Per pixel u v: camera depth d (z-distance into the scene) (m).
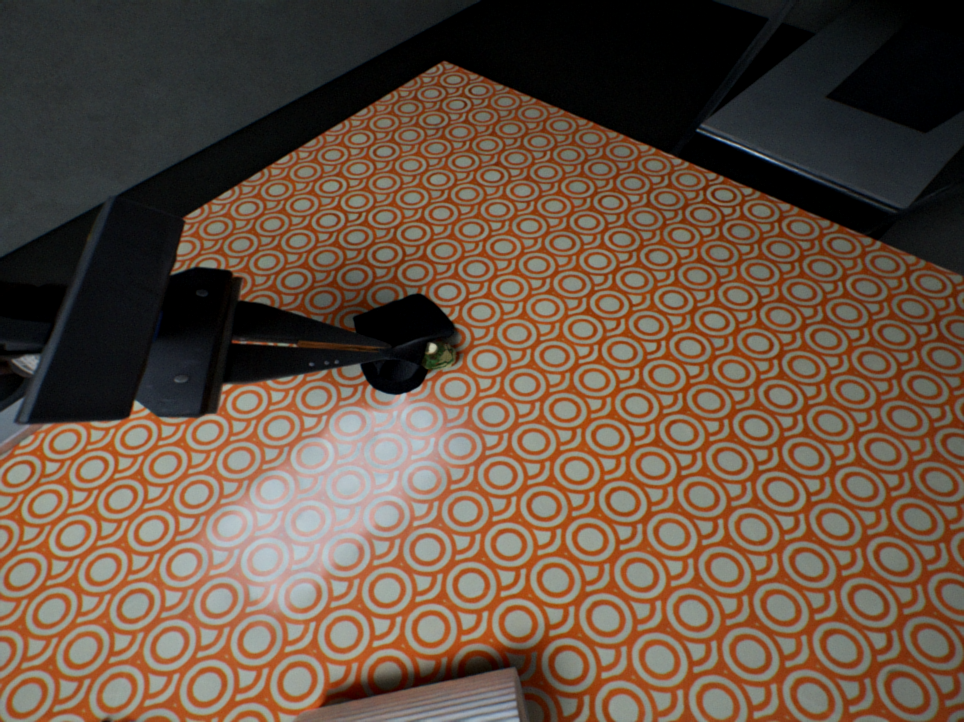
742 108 1.300
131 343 0.133
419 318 0.334
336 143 0.436
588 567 0.265
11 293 0.152
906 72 1.138
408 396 0.316
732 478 0.285
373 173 0.416
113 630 0.258
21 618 0.262
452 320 0.343
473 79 0.474
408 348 0.260
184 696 0.243
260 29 1.413
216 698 0.242
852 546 0.265
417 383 0.318
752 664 0.241
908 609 0.250
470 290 0.355
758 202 0.386
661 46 1.804
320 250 0.377
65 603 0.265
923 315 0.332
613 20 1.895
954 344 0.321
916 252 1.066
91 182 1.425
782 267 0.355
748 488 0.282
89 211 1.498
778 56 1.751
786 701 0.234
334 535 0.277
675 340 0.329
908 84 1.157
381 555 0.271
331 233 0.385
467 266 0.365
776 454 0.290
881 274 0.349
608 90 1.692
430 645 0.250
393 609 0.258
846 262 0.355
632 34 1.846
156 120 1.413
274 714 0.238
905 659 0.240
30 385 0.120
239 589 0.265
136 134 1.404
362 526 0.279
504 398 0.313
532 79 1.736
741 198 0.388
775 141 1.236
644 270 0.358
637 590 0.259
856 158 1.198
